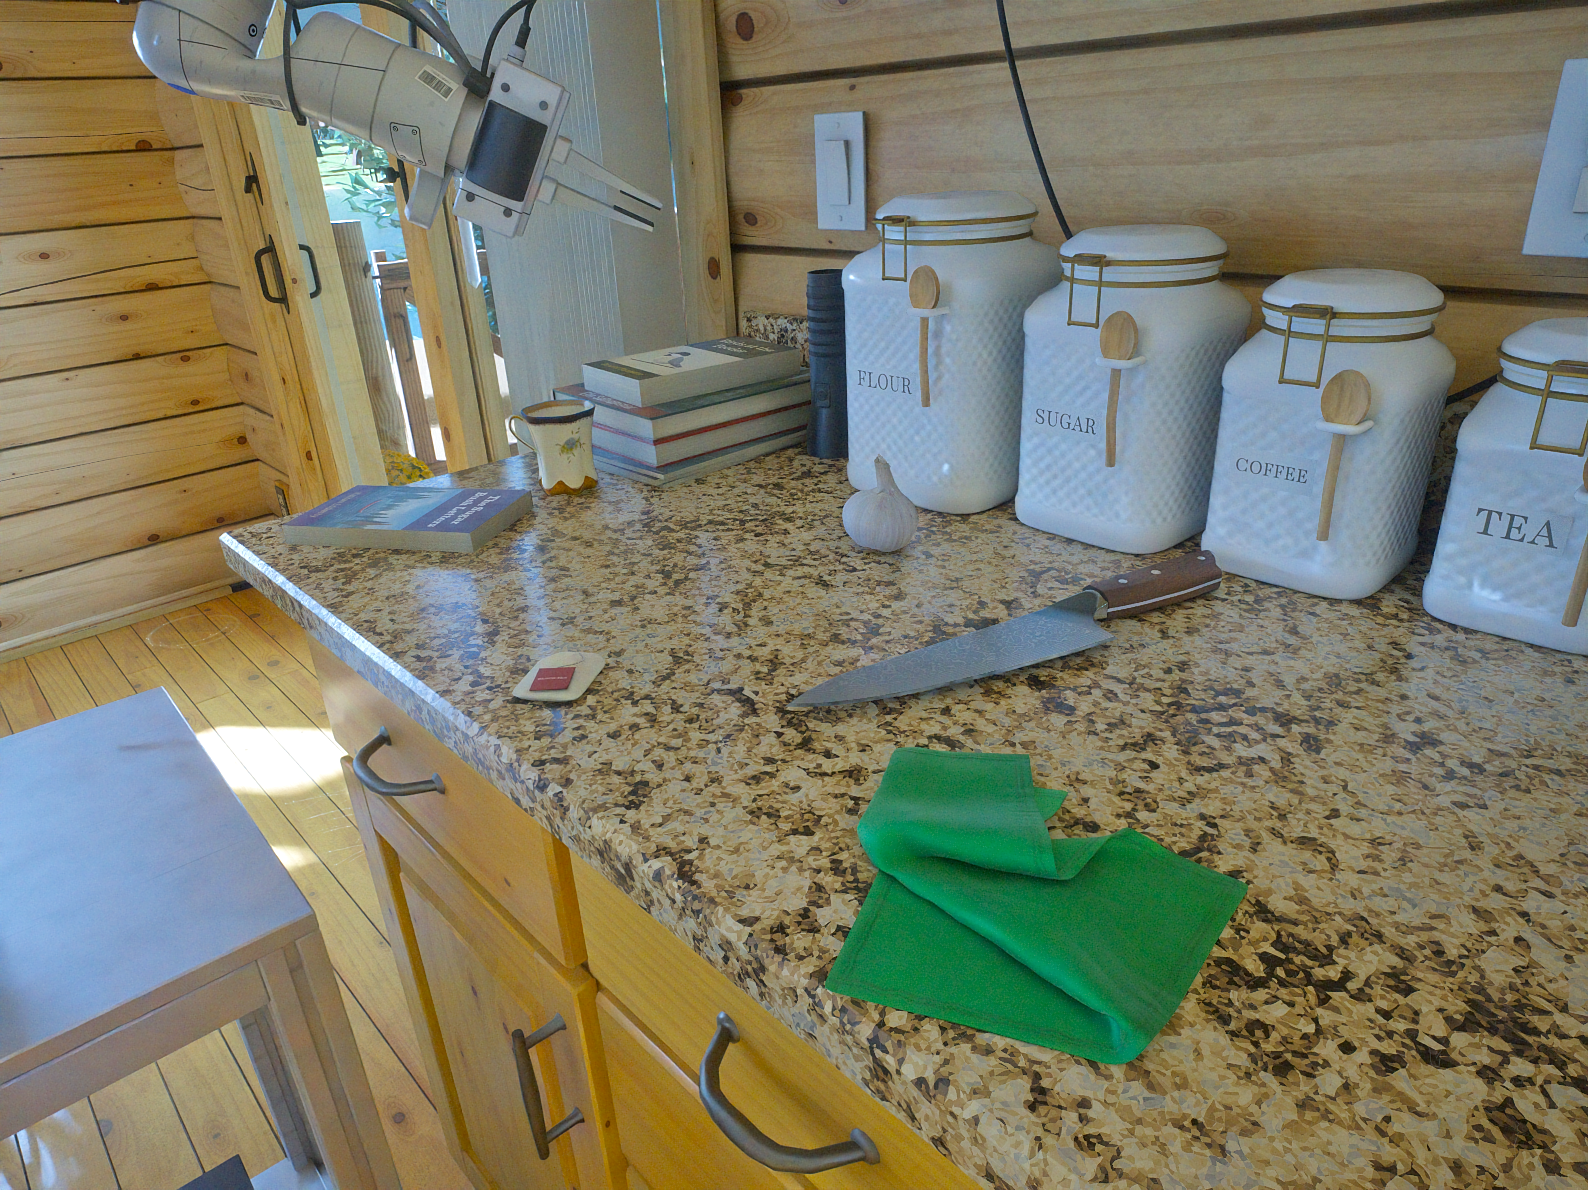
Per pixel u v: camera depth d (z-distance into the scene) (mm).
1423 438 633
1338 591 647
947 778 492
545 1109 835
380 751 850
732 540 806
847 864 443
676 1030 574
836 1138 475
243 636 2850
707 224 1212
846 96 1045
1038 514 781
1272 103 749
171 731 881
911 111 986
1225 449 673
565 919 661
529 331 1383
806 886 432
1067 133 871
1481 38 654
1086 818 464
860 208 1051
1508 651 583
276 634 2852
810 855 450
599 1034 712
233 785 2168
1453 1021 351
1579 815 447
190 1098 1442
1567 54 623
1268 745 509
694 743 538
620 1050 652
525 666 628
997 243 774
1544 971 368
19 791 806
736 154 1173
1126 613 640
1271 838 444
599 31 1086
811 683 591
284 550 837
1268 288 652
